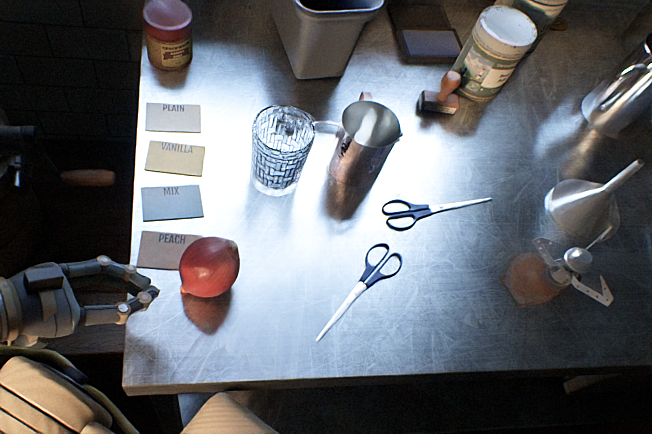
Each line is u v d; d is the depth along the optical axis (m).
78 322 0.493
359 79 0.844
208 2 0.876
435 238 0.723
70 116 1.191
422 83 0.862
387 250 0.698
